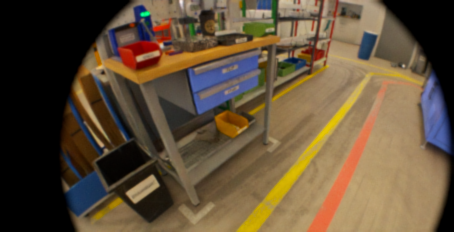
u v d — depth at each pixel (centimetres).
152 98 62.1
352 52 481.8
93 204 104.2
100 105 90.6
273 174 137.6
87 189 97.3
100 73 105.0
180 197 121.1
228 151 127.6
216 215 111.8
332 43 573.0
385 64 409.6
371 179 134.1
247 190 126.3
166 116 135.3
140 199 90.6
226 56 80.7
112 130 102.2
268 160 148.9
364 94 255.0
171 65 60.3
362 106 225.2
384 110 220.0
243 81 97.6
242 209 115.2
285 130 181.3
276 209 115.5
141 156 106.2
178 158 85.6
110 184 82.4
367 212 113.0
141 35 72.7
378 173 138.7
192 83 72.3
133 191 84.6
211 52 71.2
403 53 404.1
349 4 563.3
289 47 236.8
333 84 278.7
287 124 189.5
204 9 85.7
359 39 568.9
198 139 133.1
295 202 119.4
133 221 106.0
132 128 110.4
